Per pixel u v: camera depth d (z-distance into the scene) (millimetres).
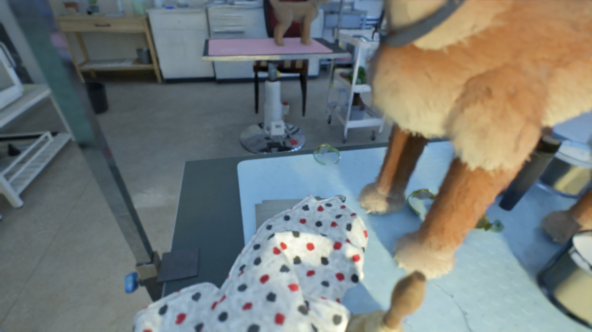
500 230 458
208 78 3355
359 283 391
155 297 421
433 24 233
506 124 255
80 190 1626
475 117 256
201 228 473
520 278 404
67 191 1616
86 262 1221
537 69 243
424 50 255
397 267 407
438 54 251
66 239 1324
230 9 2856
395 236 464
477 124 260
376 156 678
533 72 240
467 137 274
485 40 232
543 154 446
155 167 1841
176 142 2126
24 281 1139
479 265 421
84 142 262
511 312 361
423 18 236
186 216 496
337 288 356
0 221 1409
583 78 266
